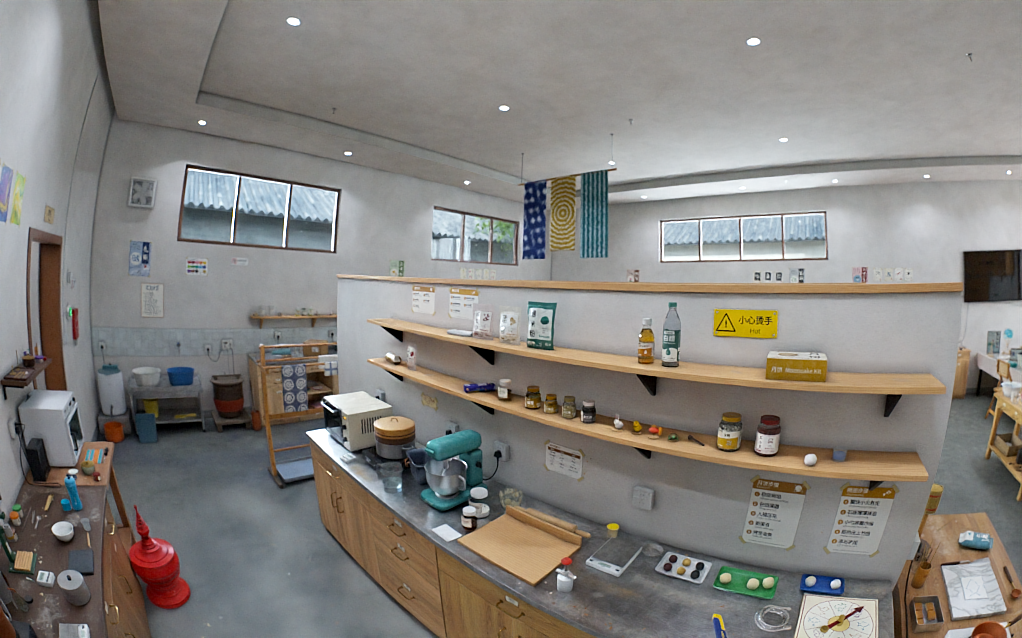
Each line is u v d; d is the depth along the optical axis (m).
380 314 2.813
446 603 1.376
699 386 1.392
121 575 0.695
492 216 8.234
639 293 1.581
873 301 1.028
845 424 1.037
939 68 2.099
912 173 4.476
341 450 2.164
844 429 1.036
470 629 1.274
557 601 1.059
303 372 3.116
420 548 1.494
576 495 1.678
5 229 0.747
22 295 0.969
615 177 6.946
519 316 1.834
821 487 1.047
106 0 1.191
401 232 6.463
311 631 1.288
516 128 4.745
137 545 1.059
